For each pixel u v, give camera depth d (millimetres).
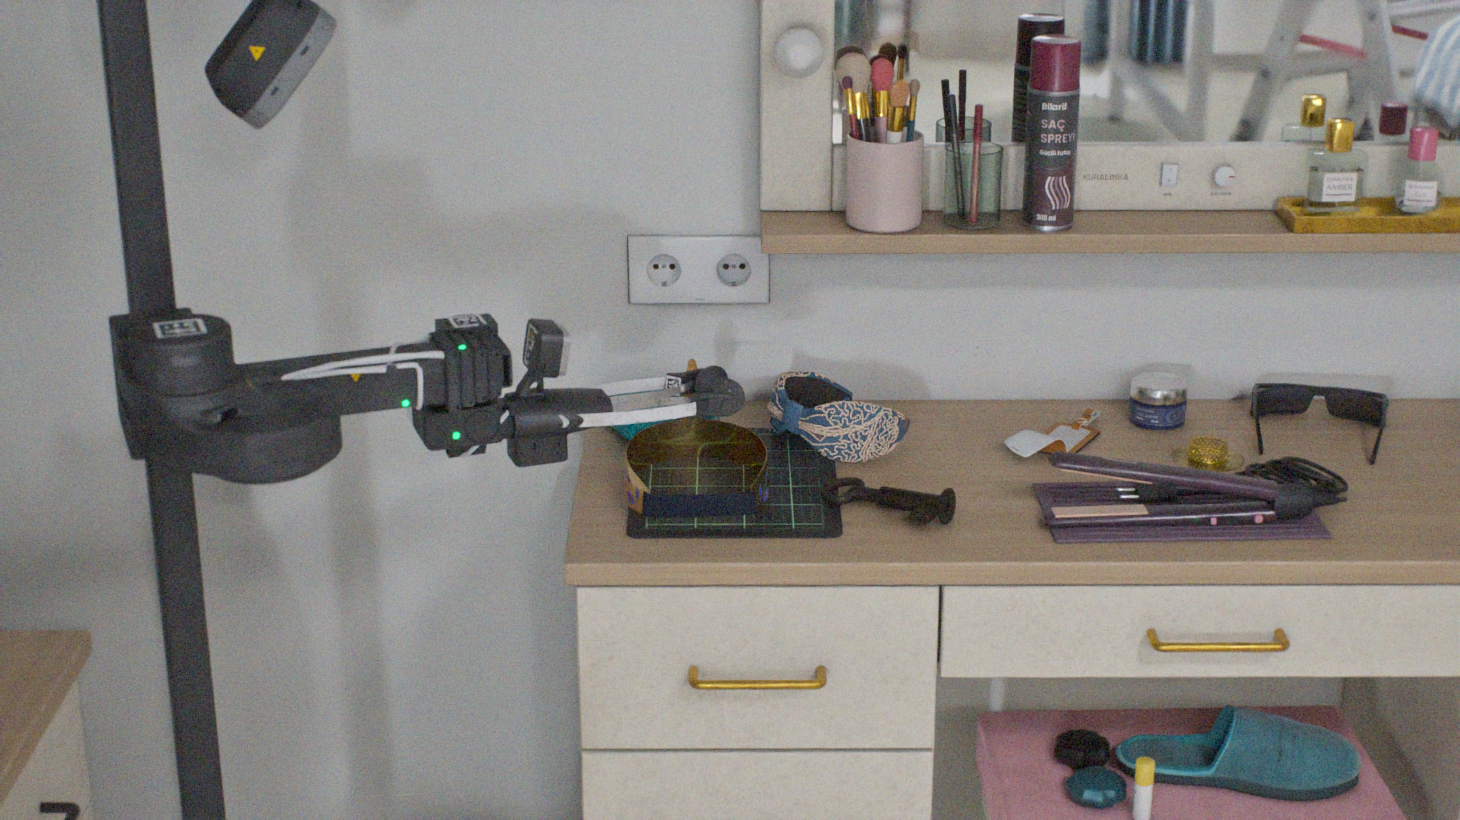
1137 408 2512
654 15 2445
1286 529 2238
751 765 2264
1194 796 2340
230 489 2649
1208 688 2745
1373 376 2597
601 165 2506
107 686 2744
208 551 2678
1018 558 2187
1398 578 2183
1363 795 2341
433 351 1961
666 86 2473
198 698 2040
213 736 2059
